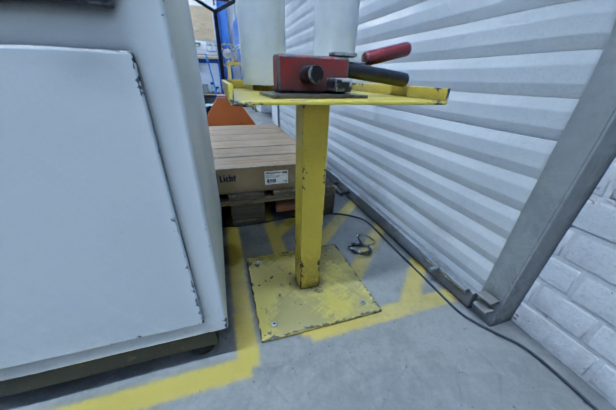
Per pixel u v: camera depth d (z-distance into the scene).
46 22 0.245
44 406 0.494
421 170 0.861
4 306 0.353
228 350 0.602
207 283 0.448
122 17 0.258
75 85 0.266
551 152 0.507
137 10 0.259
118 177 0.319
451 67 0.706
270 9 0.489
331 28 0.541
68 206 0.318
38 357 0.408
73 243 0.340
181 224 0.381
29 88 0.257
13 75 0.249
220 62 2.034
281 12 0.508
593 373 0.541
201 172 0.408
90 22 0.253
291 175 1.088
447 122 0.738
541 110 0.521
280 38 0.525
